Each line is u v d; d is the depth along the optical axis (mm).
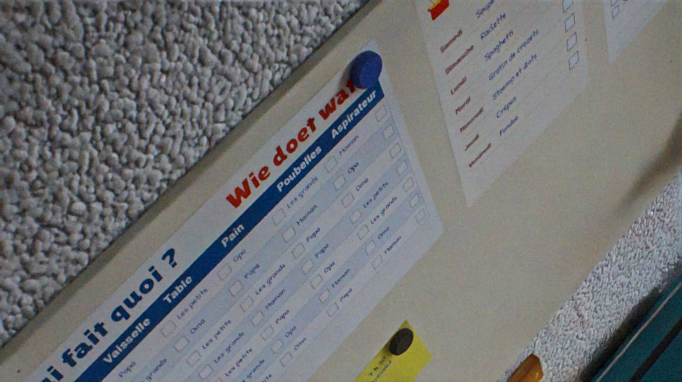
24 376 596
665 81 1032
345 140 706
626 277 1239
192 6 568
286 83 645
